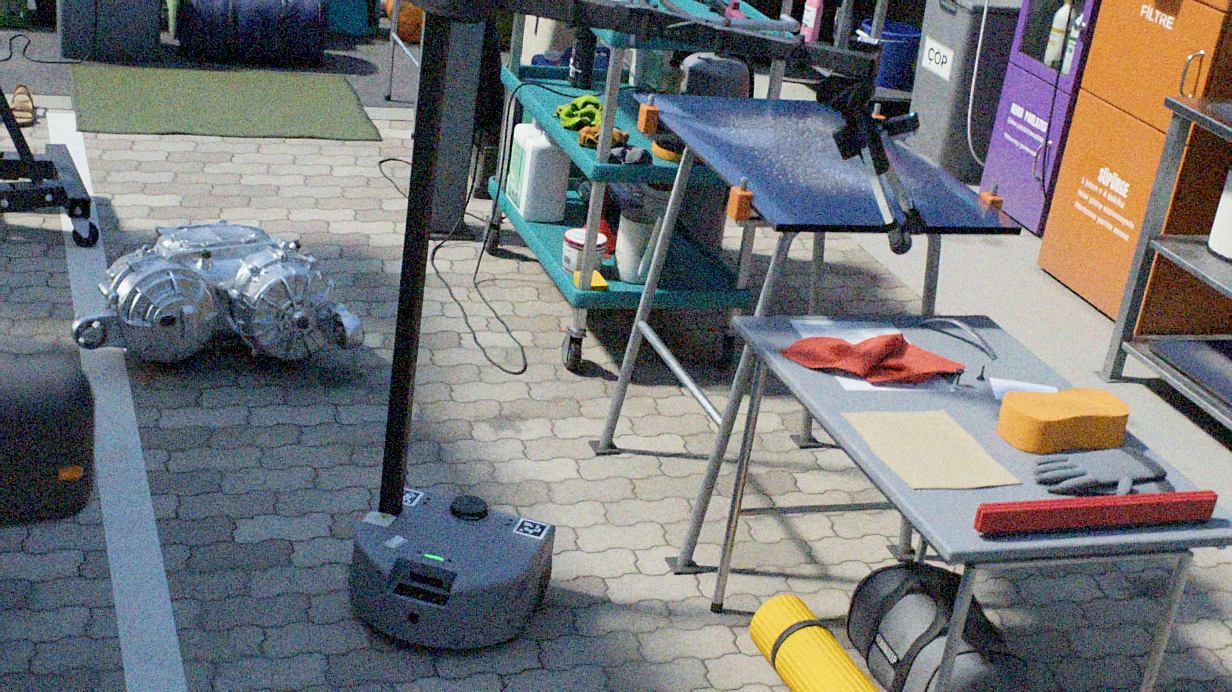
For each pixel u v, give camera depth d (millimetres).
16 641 3110
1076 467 2824
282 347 4151
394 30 6313
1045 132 5891
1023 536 2643
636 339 3987
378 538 3284
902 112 7239
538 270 5078
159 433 3880
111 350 4224
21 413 1369
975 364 3234
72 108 5855
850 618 3396
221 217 5126
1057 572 3847
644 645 3366
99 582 3315
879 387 3078
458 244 5182
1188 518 2739
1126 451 2897
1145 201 5141
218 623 3244
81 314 4065
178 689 3044
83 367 4121
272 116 6046
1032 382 3192
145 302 4045
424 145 3075
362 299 4713
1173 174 4660
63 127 5663
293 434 3959
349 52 6948
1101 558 2731
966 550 2582
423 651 3250
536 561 3310
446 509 3417
